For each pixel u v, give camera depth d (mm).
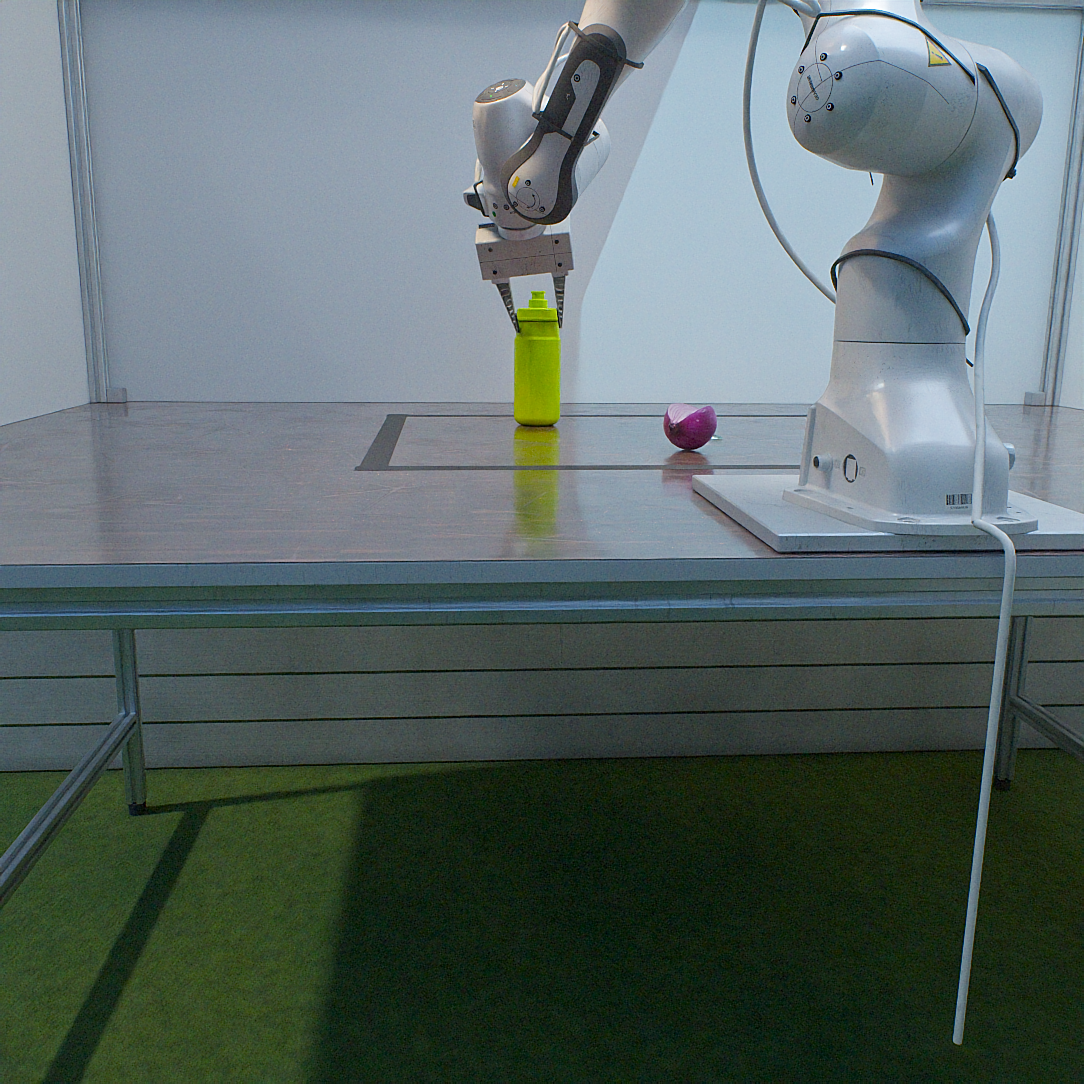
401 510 940
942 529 785
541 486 1075
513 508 955
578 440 1458
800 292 2030
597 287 1996
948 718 2436
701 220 1984
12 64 1603
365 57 1873
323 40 1862
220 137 1882
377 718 2329
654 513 939
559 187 1261
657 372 2041
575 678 2344
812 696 2398
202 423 1618
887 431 825
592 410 1897
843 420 872
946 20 1942
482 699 2338
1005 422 1765
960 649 2400
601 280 1993
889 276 848
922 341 852
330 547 792
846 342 887
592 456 1300
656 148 1949
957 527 785
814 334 2050
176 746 2307
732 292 2019
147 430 1520
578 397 2038
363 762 2349
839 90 779
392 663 2303
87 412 1765
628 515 928
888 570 785
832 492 894
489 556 769
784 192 1986
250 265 1934
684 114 1940
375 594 767
